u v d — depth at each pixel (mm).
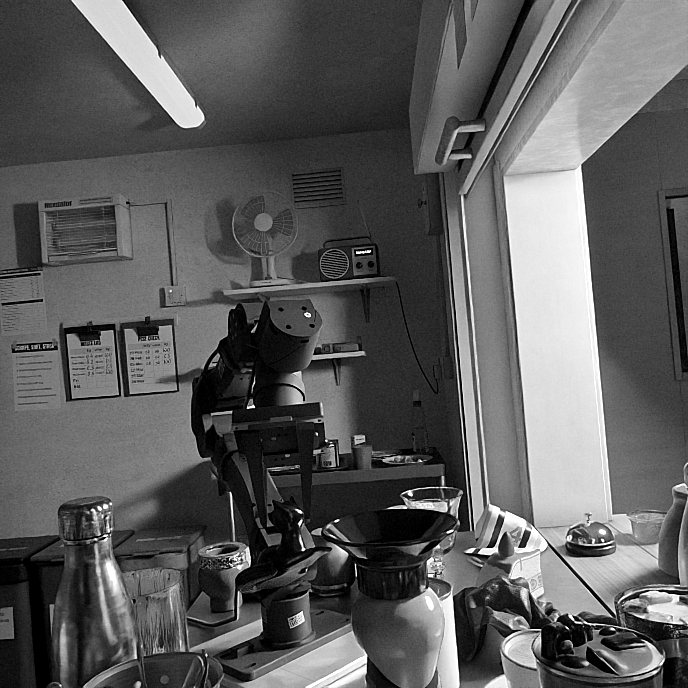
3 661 2605
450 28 797
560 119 1037
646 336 2235
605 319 2247
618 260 2247
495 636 852
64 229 3015
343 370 2950
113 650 557
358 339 2851
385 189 2958
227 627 954
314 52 2168
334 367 2950
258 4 1853
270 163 2985
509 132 1267
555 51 938
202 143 2948
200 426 1021
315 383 2955
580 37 831
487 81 964
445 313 2628
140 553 2552
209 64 2193
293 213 2975
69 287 3017
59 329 3015
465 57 879
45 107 2427
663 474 2222
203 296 2987
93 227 3009
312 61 2232
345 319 2954
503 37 831
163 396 2986
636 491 2228
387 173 2959
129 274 3005
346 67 2299
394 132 2962
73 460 2999
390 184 2958
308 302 784
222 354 916
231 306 2980
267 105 2578
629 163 2250
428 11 935
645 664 458
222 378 956
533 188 1351
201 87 2365
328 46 2135
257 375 805
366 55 2220
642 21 735
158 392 2966
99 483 2991
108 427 2995
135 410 2990
